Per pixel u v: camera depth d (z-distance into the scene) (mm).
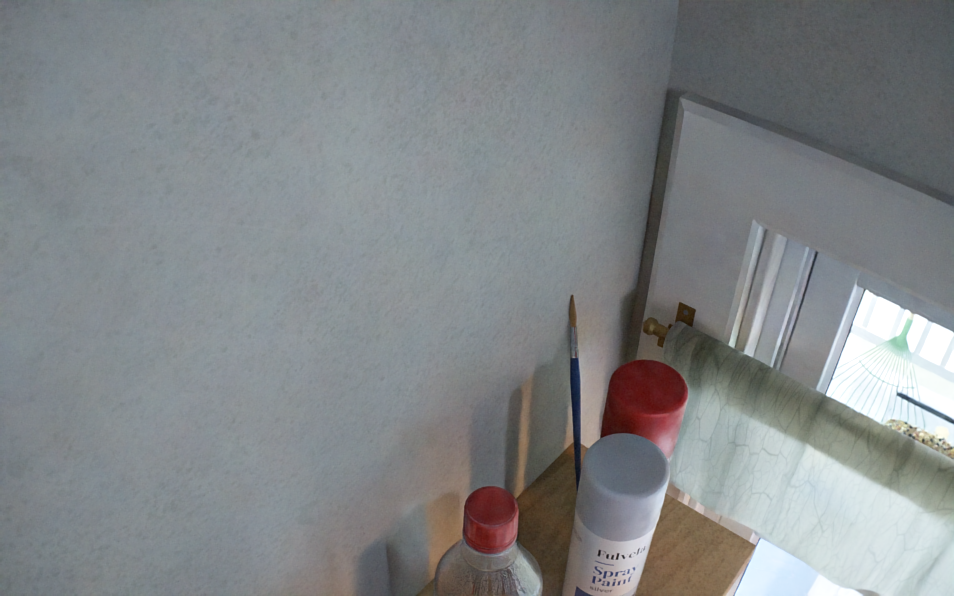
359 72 409
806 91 612
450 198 517
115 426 377
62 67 284
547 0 507
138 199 338
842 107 598
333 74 396
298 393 480
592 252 714
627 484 584
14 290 306
